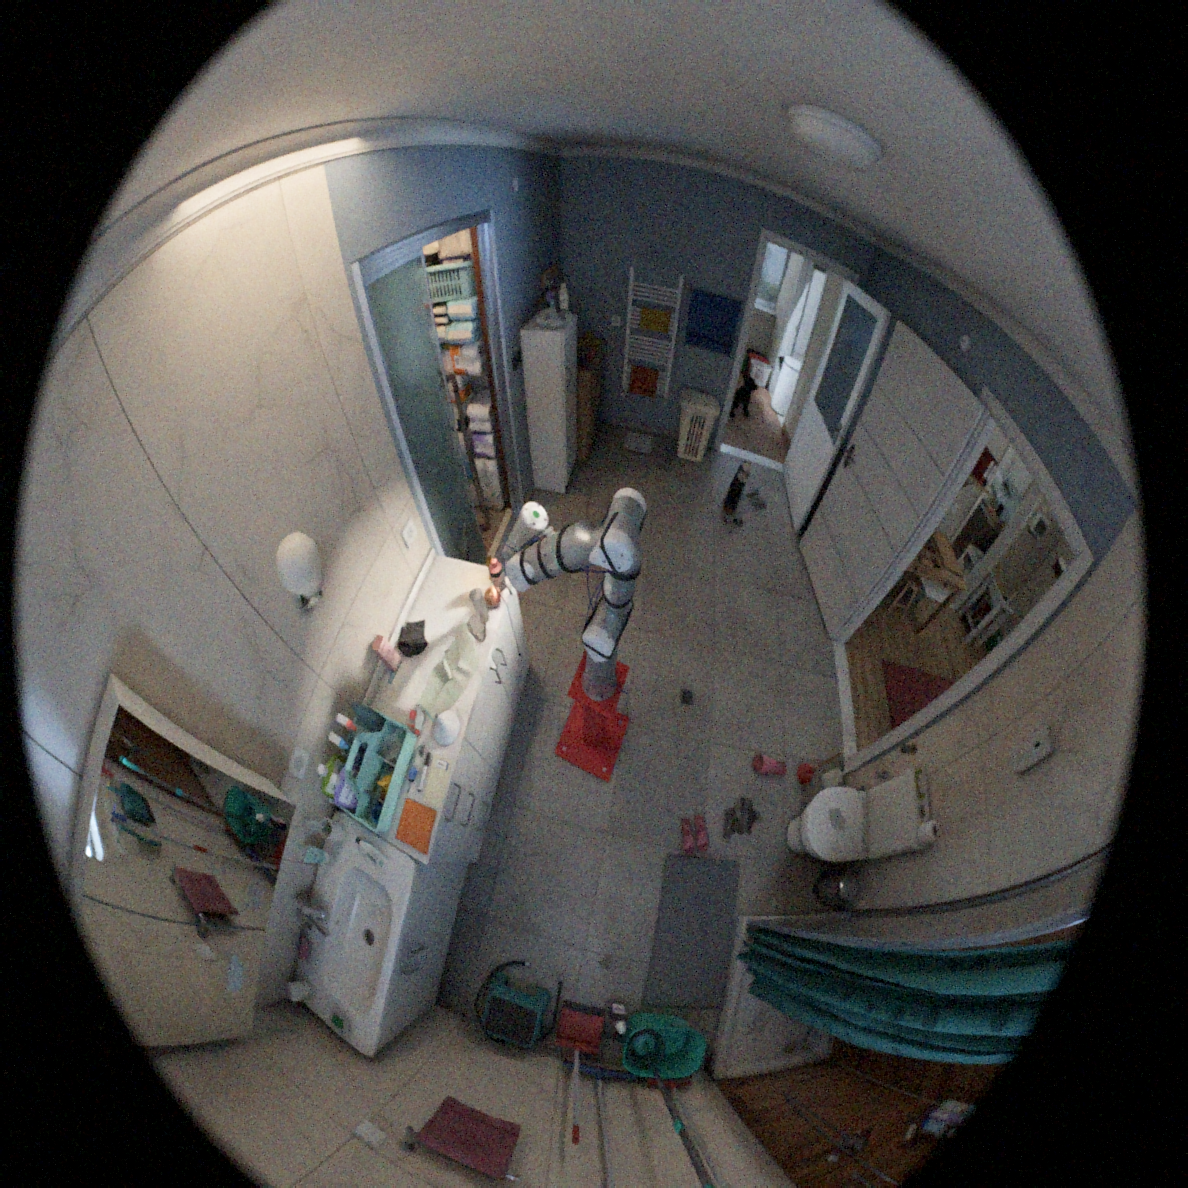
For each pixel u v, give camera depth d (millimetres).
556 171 1920
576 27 238
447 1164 317
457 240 1630
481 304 1809
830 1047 883
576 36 271
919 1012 264
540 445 2862
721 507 3144
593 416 3240
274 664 781
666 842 1798
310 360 713
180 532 413
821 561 2556
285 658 828
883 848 1167
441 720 1212
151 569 337
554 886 1682
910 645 2375
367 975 839
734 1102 738
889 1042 300
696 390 3207
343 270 703
